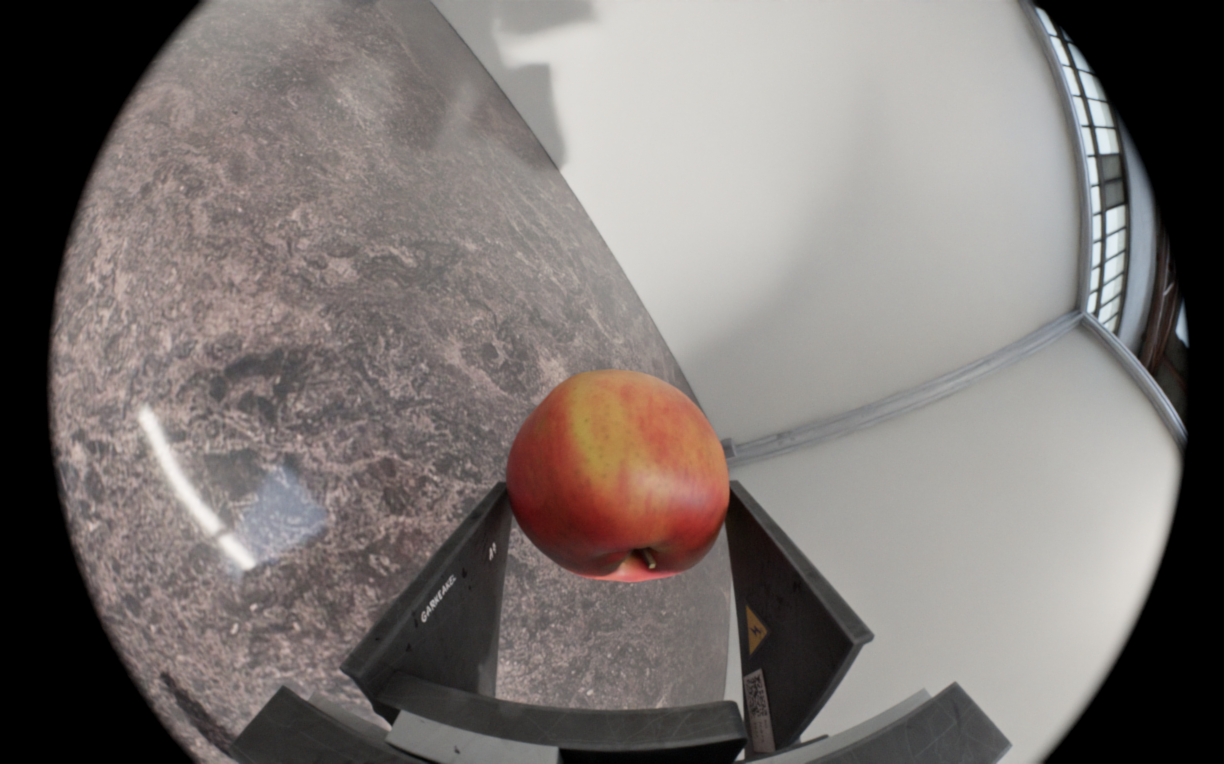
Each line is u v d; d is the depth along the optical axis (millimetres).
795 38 208
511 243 247
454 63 231
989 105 130
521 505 80
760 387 542
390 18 137
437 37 207
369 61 125
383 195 143
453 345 170
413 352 146
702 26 228
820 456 534
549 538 76
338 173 114
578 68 289
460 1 207
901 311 397
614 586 218
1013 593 143
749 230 392
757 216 378
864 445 490
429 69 192
